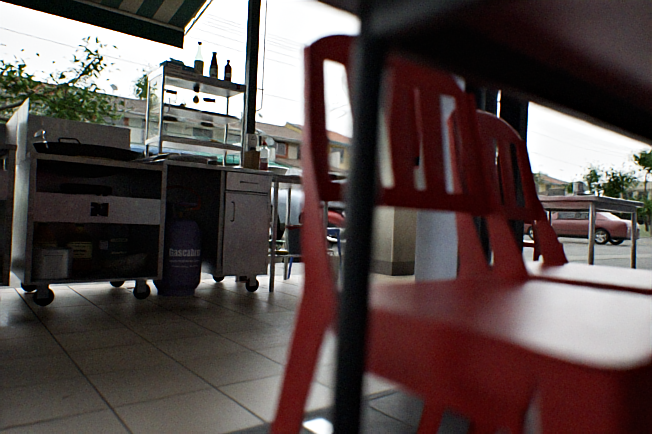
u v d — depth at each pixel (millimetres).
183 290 3024
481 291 686
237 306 2776
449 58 471
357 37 415
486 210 868
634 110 764
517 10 444
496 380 383
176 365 1659
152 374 1557
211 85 3421
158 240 2855
